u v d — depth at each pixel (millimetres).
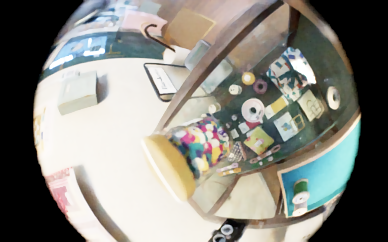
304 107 310
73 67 303
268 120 491
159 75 662
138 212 286
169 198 417
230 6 659
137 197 333
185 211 410
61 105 173
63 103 181
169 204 396
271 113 465
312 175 73
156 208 348
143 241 177
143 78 739
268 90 453
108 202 227
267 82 445
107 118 431
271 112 464
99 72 490
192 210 431
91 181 225
